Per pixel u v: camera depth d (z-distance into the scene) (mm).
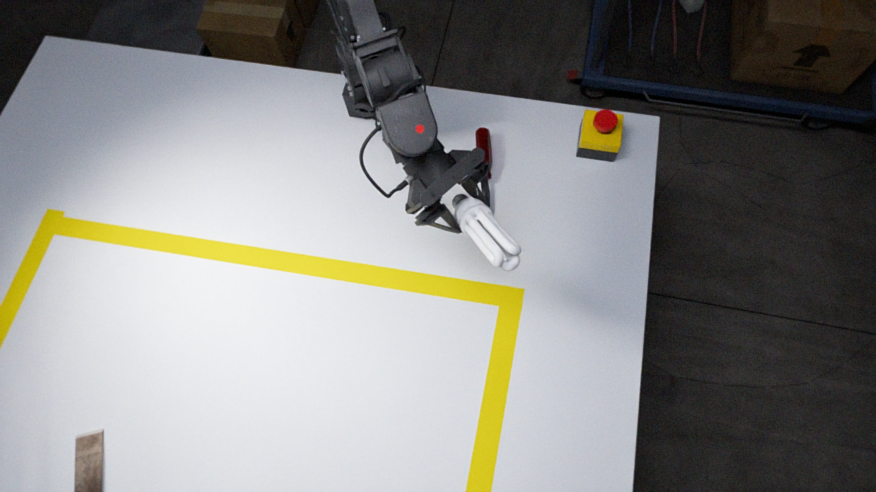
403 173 1017
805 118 1754
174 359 915
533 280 928
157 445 866
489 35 2015
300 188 1018
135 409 889
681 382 1536
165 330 934
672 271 1653
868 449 1447
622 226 954
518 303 915
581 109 1045
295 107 1085
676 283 1639
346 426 860
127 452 865
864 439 1456
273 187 1023
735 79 1669
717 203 1724
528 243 953
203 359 912
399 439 849
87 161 1068
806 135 1792
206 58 1143
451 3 2081
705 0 1785
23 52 2117
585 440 833
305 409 873
